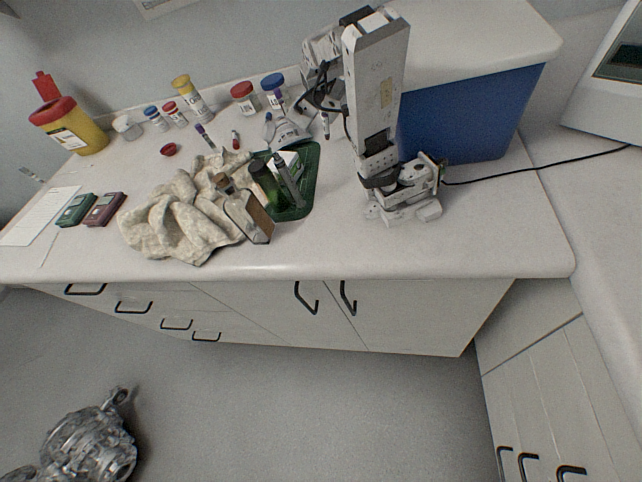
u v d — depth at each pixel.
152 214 0.474
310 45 0.309
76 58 0.782
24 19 0.710
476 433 0.912
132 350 1.487
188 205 0.475
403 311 0.613
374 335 0.831
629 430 0.297
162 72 0.789
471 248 0.349
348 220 0.432
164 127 0.816
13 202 1.508
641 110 0.332
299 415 1.087
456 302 0.533
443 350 0.900
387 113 0.288
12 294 2.088
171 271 0.481
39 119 0.768
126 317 1.020
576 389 0.388
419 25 0.390
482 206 0.380
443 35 0.354
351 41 0.210
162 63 0.767
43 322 1.812
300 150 0.572
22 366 1.642
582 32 0.540
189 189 0.550
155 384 1.335
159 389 1.315
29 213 0.759
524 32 0.306
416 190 0.363
